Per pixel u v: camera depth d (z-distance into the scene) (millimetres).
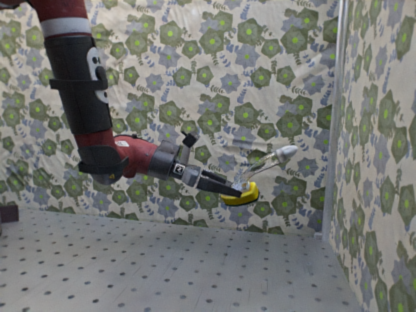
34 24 965
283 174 875
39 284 587
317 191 863
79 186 1010
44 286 581
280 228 897
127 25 907
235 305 551
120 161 642
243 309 531
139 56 912
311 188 865
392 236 427
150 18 891
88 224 941
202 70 882
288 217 889
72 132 595
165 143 783
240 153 892
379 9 536
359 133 619
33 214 1007
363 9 637
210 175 815
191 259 719
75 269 651
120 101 942
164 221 966
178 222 957
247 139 882
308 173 862
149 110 928
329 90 822
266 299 563
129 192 977
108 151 611
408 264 374
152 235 861
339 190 766
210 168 915
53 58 540
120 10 905
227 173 907
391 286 420
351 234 634
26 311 504
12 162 1049
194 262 704
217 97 883
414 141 378
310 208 873
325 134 839
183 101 904
